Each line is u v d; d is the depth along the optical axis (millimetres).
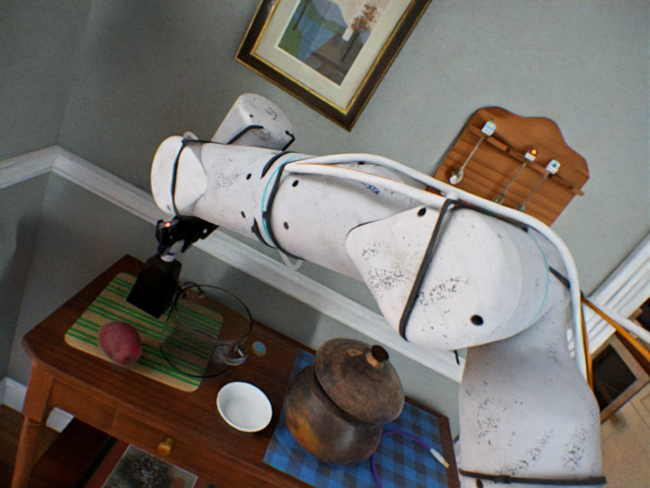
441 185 373
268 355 994
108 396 724
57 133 970
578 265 943
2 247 984
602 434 1977
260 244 1023
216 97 900
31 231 1068
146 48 878
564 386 310
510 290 261
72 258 1110
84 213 1052
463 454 341
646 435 1775
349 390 739
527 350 327
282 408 883
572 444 293
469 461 330
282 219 404
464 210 276
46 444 1323
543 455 293
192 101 910
